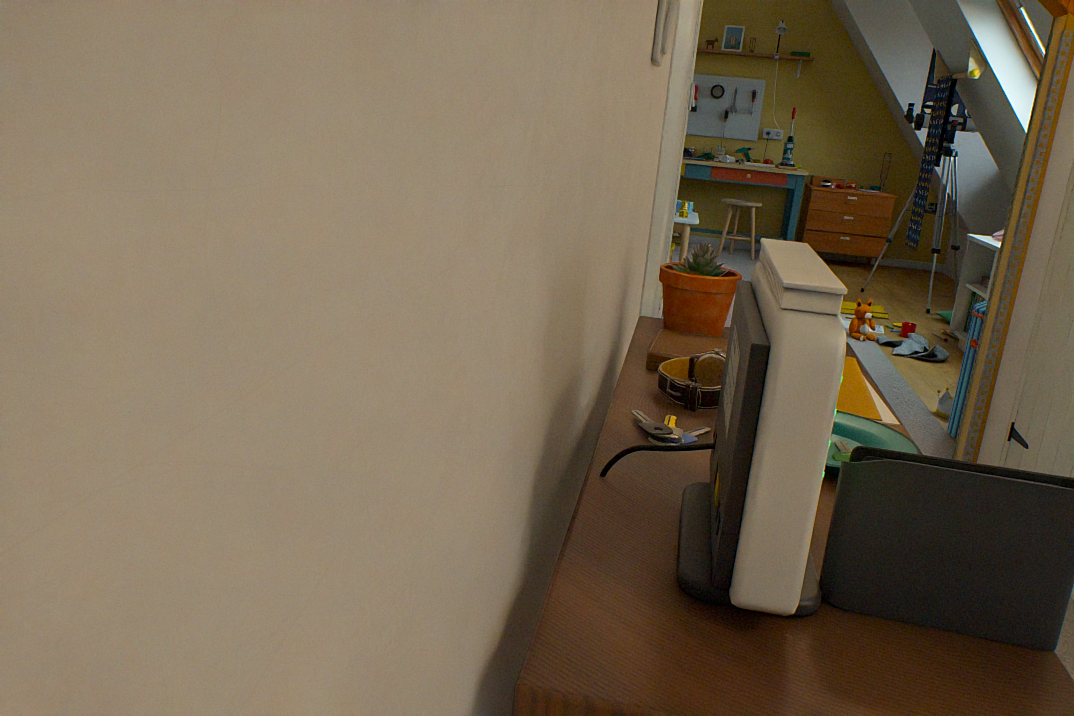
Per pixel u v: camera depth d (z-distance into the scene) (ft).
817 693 1.264
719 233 24.733
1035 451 8.173
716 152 24.982
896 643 1.410
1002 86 14.777
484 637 1.292
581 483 2.641
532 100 1.102
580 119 1.553
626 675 1.264
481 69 0.837
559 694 1.214
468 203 0.857
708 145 25.347
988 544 1.409
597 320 2.428
